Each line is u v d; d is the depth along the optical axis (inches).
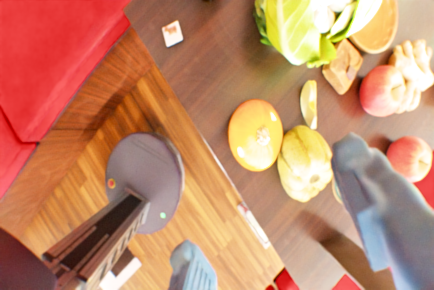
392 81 10.87
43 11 23.10
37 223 51.69
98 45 24.93
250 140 10.29
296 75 12.85
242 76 12.61
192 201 54.74
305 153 9.81
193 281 4.00
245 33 12.44
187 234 55.24
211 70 12.45
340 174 2.94
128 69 42.57
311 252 13.79
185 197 54.53
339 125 13.32
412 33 13.37
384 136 13.70
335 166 3.18
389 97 10.78
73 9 23.37
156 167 43.37
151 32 12.00
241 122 10.44
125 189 42.87
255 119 10.28
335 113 13.24
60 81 24.02
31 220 50.99
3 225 38.69
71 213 52.37
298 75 12.86
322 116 13.17
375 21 12.68
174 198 44.08
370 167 2.62
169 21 12.04
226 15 12.27
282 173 11.04
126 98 51.66
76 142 44.85
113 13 23.93
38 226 51.77
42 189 44.82
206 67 12.41
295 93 12.93
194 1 12.06
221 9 12.22
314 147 9.72
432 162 19.31
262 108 10.52
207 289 4.30
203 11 12.15
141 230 44.00
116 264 53.90
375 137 13.63
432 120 14.04
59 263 18.06
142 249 54.61
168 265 55.46
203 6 12.13
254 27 12.45
